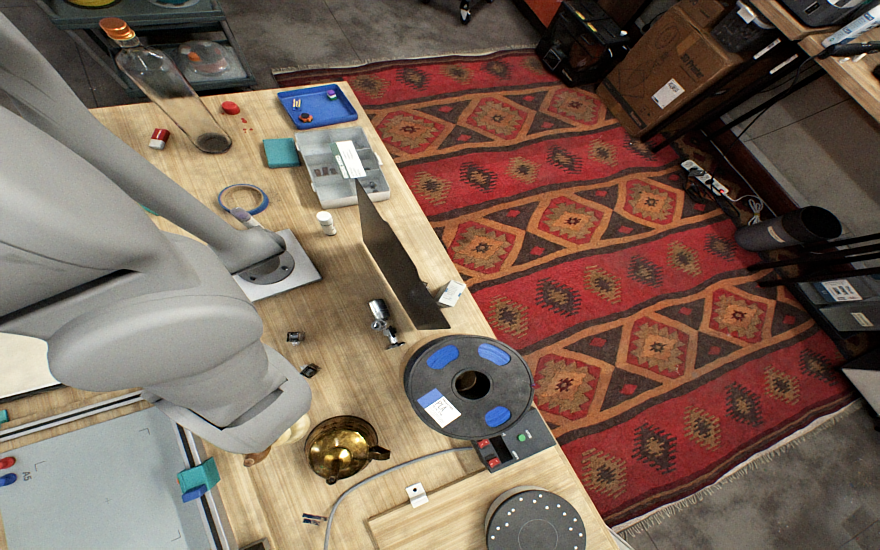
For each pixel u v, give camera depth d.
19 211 0.056
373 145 0.707
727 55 1.372
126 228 0.077
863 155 1.493
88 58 1.507
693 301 1.575
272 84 1.618
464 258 1.461
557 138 1.784
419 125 1.669
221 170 0.634
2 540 0.412
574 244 1.578
